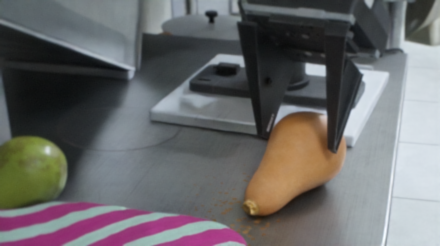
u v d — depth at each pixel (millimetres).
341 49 626
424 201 2444
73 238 578
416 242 2220
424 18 1179
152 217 594
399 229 2283
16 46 829
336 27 625
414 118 3061
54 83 946
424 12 1180
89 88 935
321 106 867
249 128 823
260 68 681
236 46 1104
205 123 834
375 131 845
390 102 925
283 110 855
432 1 1168
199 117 833
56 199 687
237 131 829
